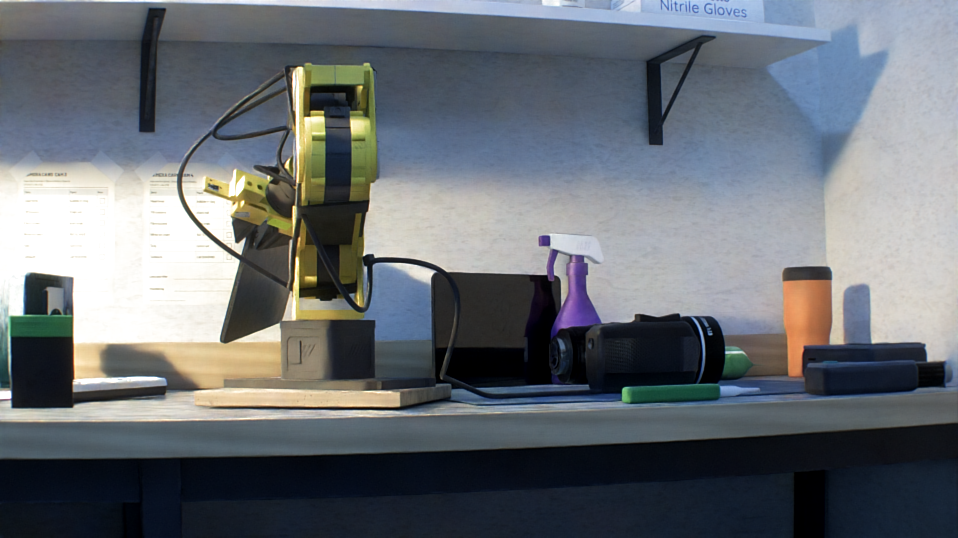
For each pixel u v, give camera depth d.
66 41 1.935
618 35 2.006
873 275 2.137
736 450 1.469
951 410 1.497
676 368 1.628
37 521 1.887
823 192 2.287
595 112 2.171
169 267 1.964
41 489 1.256
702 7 2.037
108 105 1.950
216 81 1.999
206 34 1.944
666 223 2.197
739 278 2.231
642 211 2.186
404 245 2.070
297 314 1.473
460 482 1.378
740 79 2.251
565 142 2.154
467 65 2.113
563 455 1.411
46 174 1.917
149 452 1.239
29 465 1.254
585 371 1.684
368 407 1.438
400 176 2.073
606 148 2.173
